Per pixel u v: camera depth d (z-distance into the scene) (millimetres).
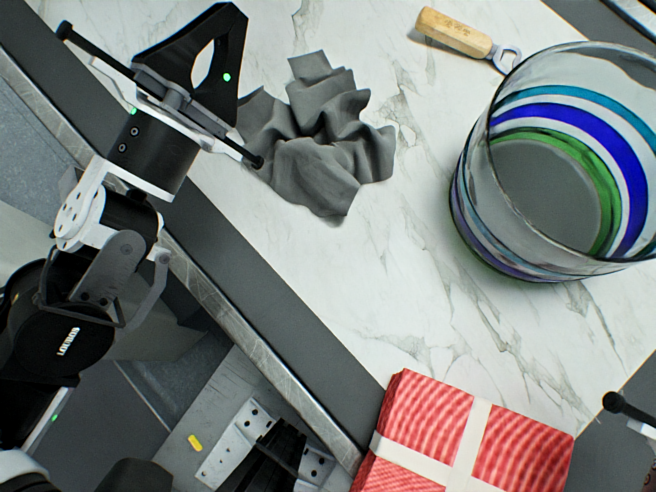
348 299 571
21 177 1460
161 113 343
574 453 533
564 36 664
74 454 776
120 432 966
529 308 570
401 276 579
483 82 645
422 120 631
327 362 554
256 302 571
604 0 678
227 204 599
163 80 334
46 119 618
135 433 1019
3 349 329
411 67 650
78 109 631
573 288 577
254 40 658
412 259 584
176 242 582
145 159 333
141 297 913
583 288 577
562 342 561
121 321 361
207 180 607
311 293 572
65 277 362
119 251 332
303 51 655
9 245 544
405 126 628
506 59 654
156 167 337
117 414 1016
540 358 556
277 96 637
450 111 634
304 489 811
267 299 572
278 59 651
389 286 575
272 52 654
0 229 559
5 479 174
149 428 1099
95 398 987
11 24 662
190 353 1336
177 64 336
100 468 808
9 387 337
